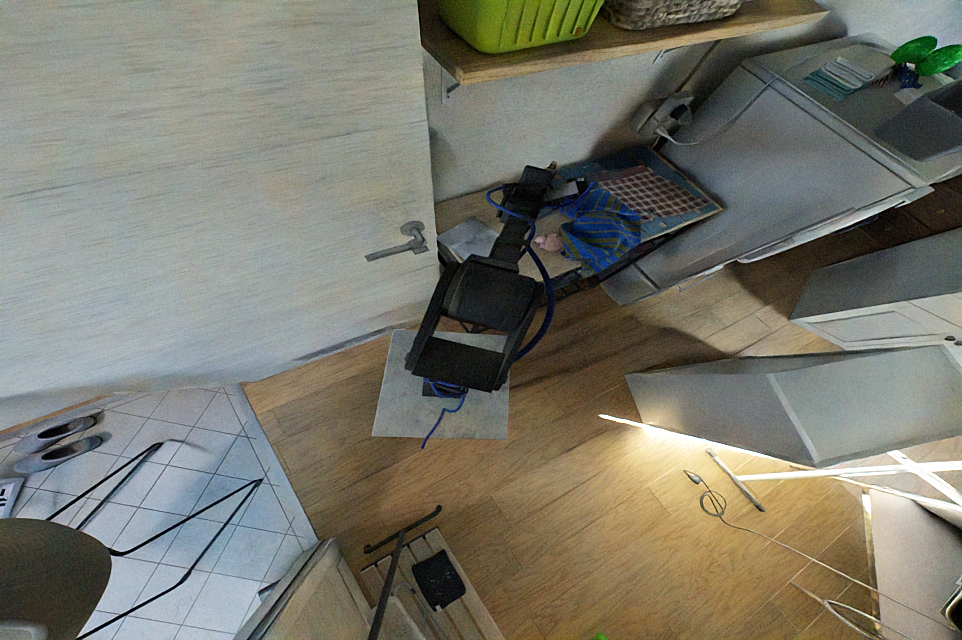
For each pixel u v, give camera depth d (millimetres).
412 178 484
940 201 1699
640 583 1288
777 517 1449
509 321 230
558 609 1223
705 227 1085
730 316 1855
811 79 720
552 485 1391
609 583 1275
